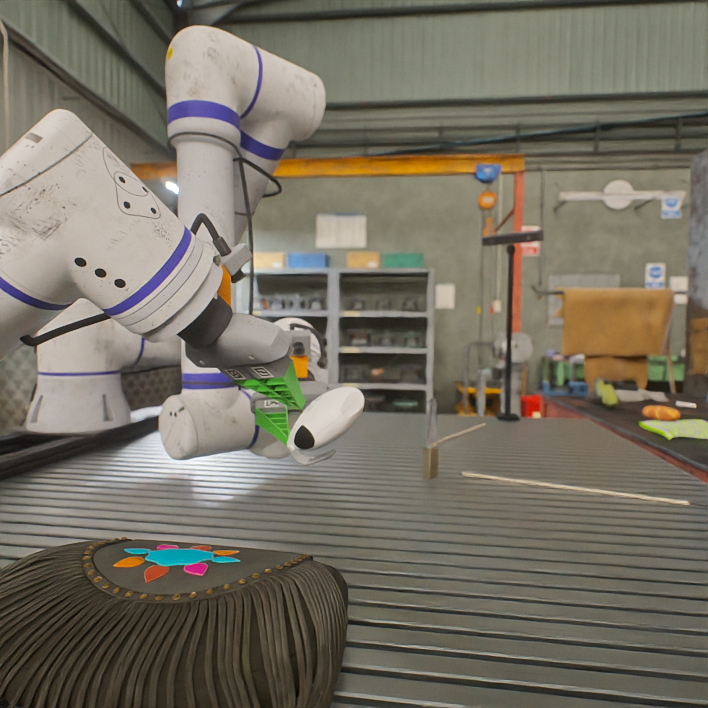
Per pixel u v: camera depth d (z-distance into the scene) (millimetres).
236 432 807
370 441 1146
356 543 588
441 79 6283
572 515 695
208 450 787
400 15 6293
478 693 344
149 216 396
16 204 345
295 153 6434
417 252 6290
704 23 5964
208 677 317
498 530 632
